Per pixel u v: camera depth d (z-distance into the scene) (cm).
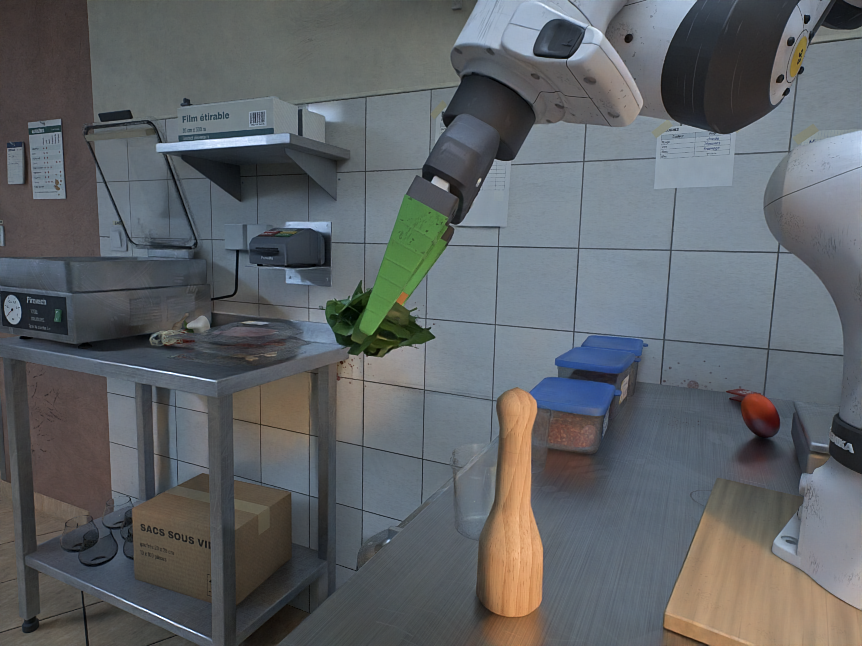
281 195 168.1
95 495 226.0
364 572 50.4
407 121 146.9
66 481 234.0
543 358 136.8
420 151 146.1
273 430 179.1
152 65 187.2
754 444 86.8
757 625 42.5
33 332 151.1
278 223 169.7
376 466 162.5
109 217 204.5
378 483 162.8
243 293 179.0
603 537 57.6
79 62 203.5
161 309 165.3
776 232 49.9
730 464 78.4
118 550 169.3
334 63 155.5
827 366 111.2
